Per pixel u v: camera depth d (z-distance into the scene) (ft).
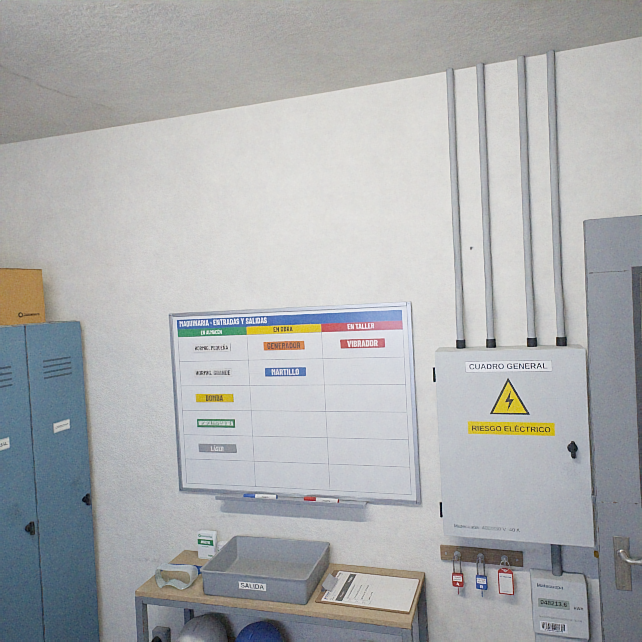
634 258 5.601
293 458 7.395
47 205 8.407
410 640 5.930
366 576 6.909
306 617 6.273
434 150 6.718
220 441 7.701
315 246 7.212
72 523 7.844
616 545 5.752
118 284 8.112
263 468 7.529
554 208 6.274
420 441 6.933
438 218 6.741
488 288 6.517
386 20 5.324
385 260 6.953
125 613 8.339
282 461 7.443
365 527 7.194
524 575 6.650
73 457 7.902
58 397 7.682
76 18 5.012
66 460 7.777
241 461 7.621
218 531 7.823
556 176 6.258
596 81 6.182
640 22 5.709
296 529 7.476
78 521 7.952
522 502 6.143
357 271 7.064
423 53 6.097
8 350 6.954
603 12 5.445
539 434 6.056
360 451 7.121
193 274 7.749
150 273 7.948
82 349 8.349
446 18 5.355
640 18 5.623
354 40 5.696
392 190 6.887
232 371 7.597
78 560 7.929
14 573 6.931
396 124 6.835
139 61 5.927
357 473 7.147
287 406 7.385
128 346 8.113
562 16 5.467
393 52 6.028
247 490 7.615
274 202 7.348
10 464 6.923
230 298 7.601
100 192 8.125
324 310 7.172
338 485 7.229
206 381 7.720
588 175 6.246
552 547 6.416
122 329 8.129
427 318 6.836
